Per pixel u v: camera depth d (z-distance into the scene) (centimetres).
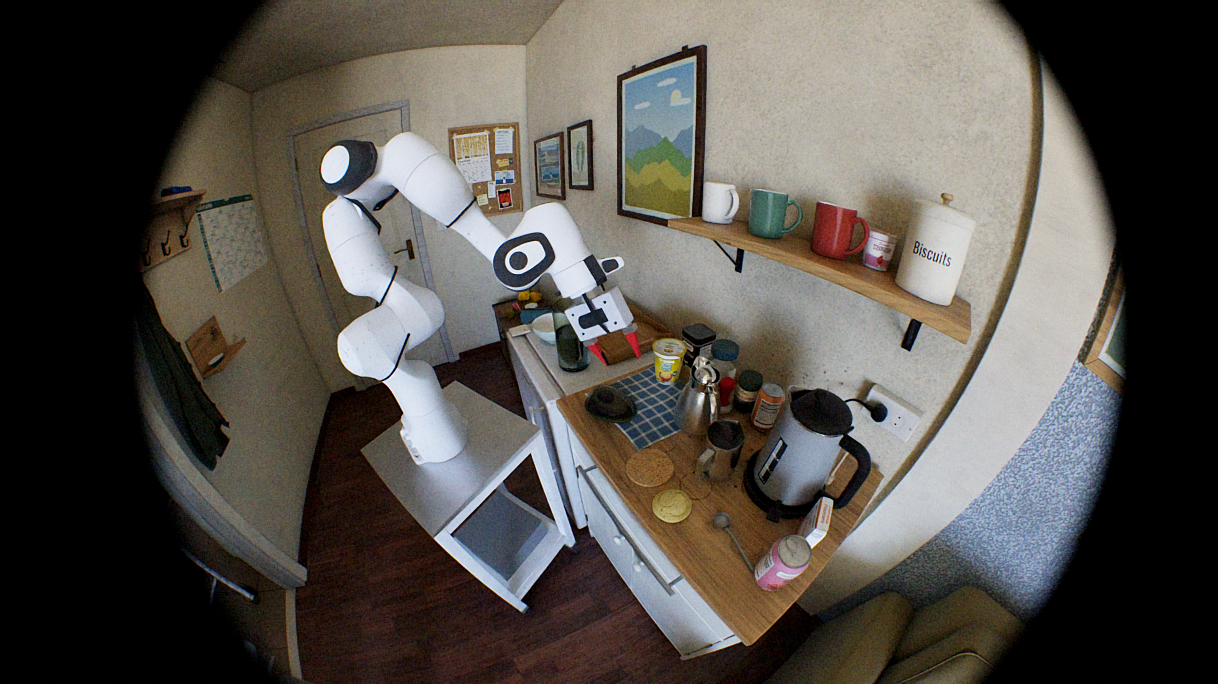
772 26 45.7
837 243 46.1
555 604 93.8
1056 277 18.0
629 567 82.5
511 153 197.0
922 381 45.5
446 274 210.3
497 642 76.1
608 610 93.0
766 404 65.2
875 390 53.3
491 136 183.0
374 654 55.5
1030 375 24.2
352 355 41.5
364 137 134.3
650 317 118.5
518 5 103.7
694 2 57.3
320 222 138.5
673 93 78.2
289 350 133.1
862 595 60.1
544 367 99.2
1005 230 25.6
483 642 74.9
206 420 41.3
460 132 169.7
